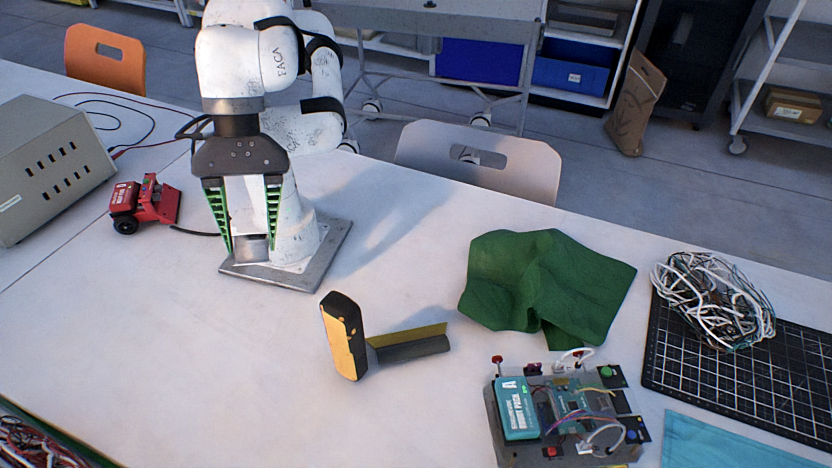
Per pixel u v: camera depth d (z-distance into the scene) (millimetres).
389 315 817
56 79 1422
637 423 602
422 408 701
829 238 2001
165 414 695
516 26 1681
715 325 761
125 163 1124
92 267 896
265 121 716
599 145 2482
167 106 1307
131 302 838
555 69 2627
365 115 2198
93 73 1617
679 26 2348
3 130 919
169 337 787
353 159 1131
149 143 1182
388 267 893
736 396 707
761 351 760
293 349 771
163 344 778
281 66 599
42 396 715
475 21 1703
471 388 722
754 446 657
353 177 1083
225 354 765
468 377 735
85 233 960
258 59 589
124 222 942
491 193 1042
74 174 1025
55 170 954
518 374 738
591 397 663
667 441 663
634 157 2407
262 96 631
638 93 2276
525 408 592
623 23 2550
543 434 627
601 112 2642
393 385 726
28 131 916
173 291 855
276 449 660
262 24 615
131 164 1122
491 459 649
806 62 2009
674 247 926
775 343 770
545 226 969
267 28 610
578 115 2688
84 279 875
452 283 866
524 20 1650
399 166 1111
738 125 2282
